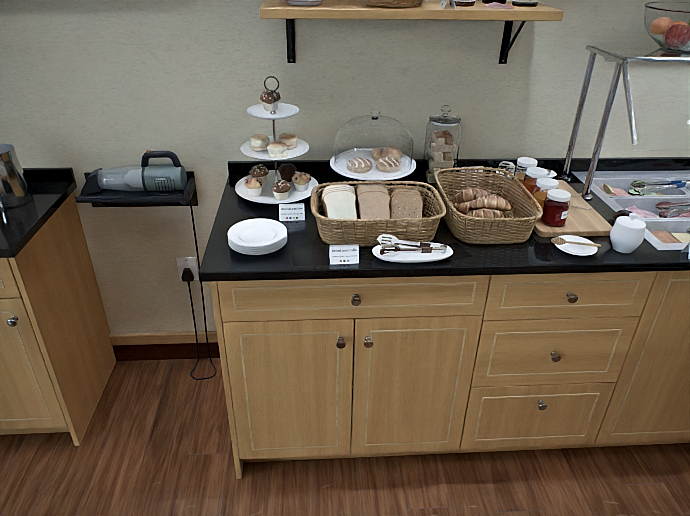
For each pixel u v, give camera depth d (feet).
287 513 6.047
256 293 5.080
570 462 6.692
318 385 5.731
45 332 5.984
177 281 7.535
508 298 5.305
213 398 7.511
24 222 5.700
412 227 5.135
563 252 5.208
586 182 6.216
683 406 6.276
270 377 5.629
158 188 6.426
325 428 6.073
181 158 6.634
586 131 6.799
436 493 6.293
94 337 7.324
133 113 6.318
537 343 5.630
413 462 6.656
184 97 6.263
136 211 6.955
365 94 6.382
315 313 5.244
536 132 6.762
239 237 5.114
